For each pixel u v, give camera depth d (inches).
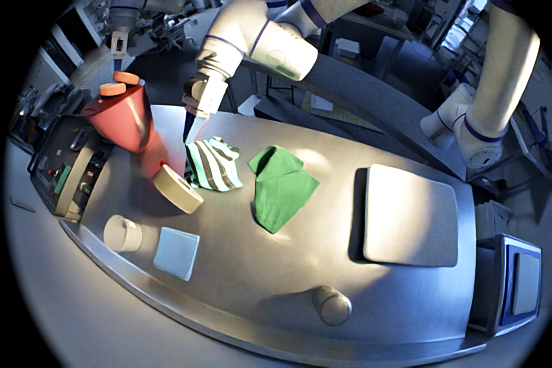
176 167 20.05
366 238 16.51
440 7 80.20
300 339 13.28
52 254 7.34
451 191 18.64
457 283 15.78
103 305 7.66
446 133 22.80
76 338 3.37
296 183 19.18
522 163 36.65
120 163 20.06
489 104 10.52
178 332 10.05
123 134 15.69
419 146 25.59
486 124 12.49
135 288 11.42
